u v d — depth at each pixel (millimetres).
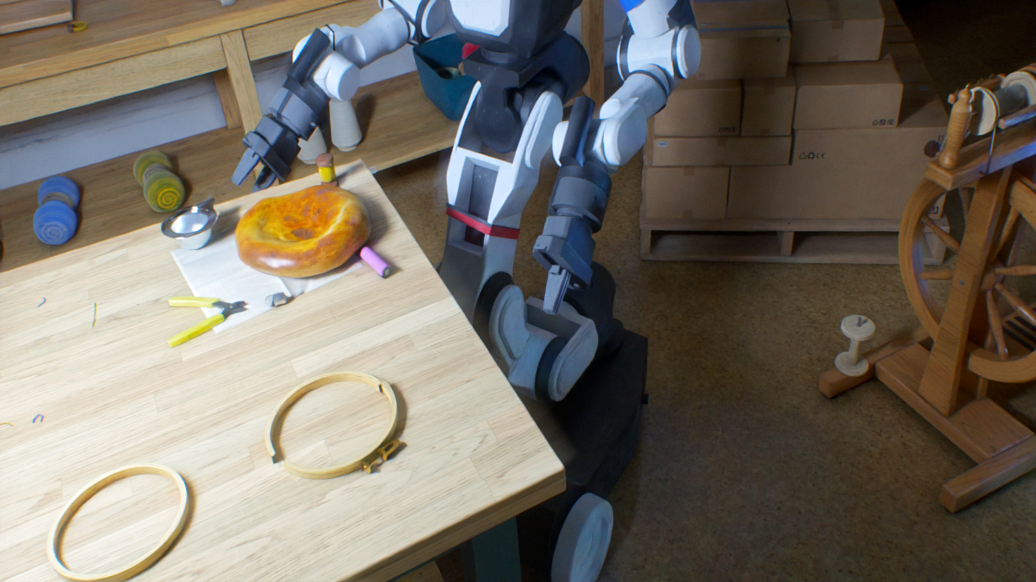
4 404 1220
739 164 2645
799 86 2505
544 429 2079
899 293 2611
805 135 2566
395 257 1398
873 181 2613
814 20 2529
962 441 2130
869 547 1991
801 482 2134
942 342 2107
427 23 1799
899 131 2522
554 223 1327
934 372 2157
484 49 1646
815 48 2566
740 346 2497
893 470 2141
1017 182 1868
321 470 1064
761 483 2139
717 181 2679
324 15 2602
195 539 1022
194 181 2929
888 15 3044
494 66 1624
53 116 2998
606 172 1362
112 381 1236
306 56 1626
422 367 1201
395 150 2982
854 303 2594
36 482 1110
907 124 2531
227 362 1244
